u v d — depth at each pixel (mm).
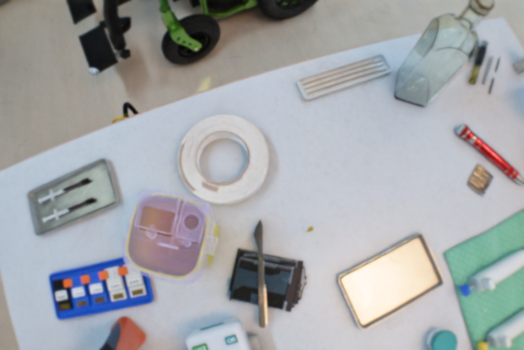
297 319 453
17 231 483
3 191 500
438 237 477
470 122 522
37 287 462
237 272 456
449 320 447
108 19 955
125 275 458
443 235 478
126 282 463
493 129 519
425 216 485
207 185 475
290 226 485
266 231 483
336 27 1466
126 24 1096
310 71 543
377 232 481
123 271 457
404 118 523
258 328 451
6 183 503
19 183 503
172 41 1210
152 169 506
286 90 535
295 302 450
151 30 1473
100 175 502
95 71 1125
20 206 493
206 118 499
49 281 456
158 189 499
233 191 473
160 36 1463
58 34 1487
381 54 541
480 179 493
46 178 504
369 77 530
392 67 546
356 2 1504
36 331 445
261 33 1458
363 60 542
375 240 478
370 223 484
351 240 479
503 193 492
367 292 458
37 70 1439
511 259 437
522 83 542
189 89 1394
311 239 480
